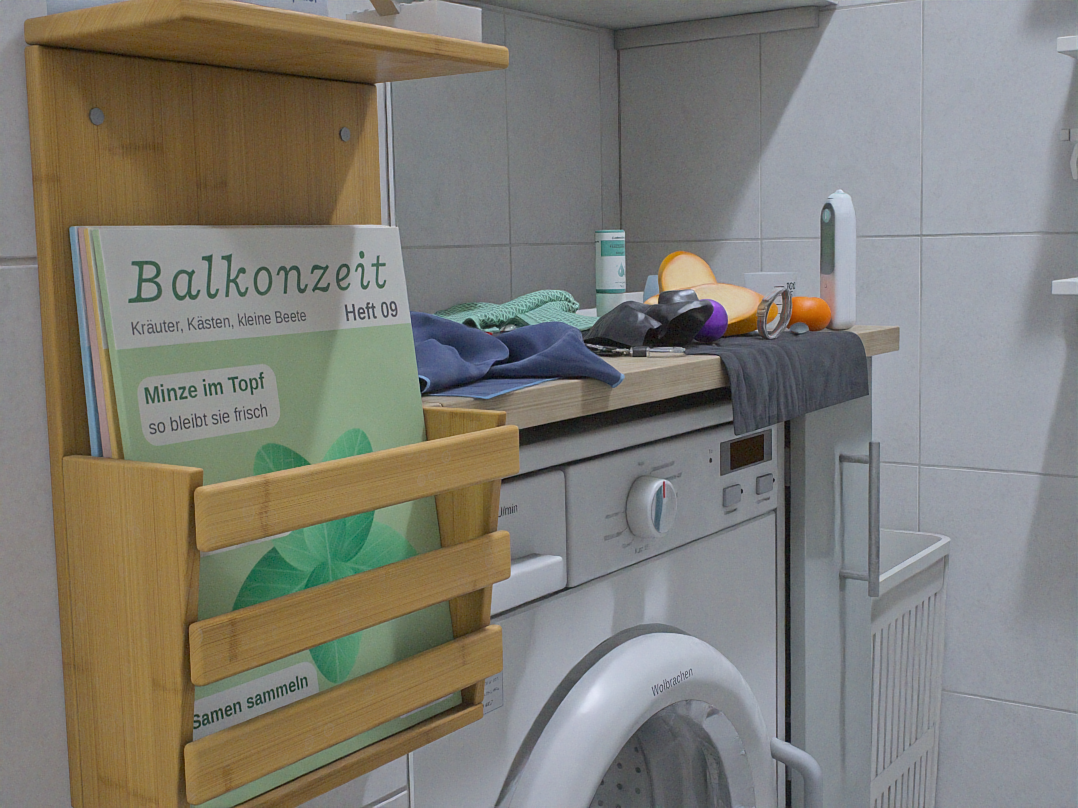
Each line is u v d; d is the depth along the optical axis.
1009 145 1.917
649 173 2.248
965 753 2.044
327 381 0.733
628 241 2.285
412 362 0.789
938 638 2.002
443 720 0.775
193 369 0.661
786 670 1.524
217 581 0.662
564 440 1.096
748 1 1.994
